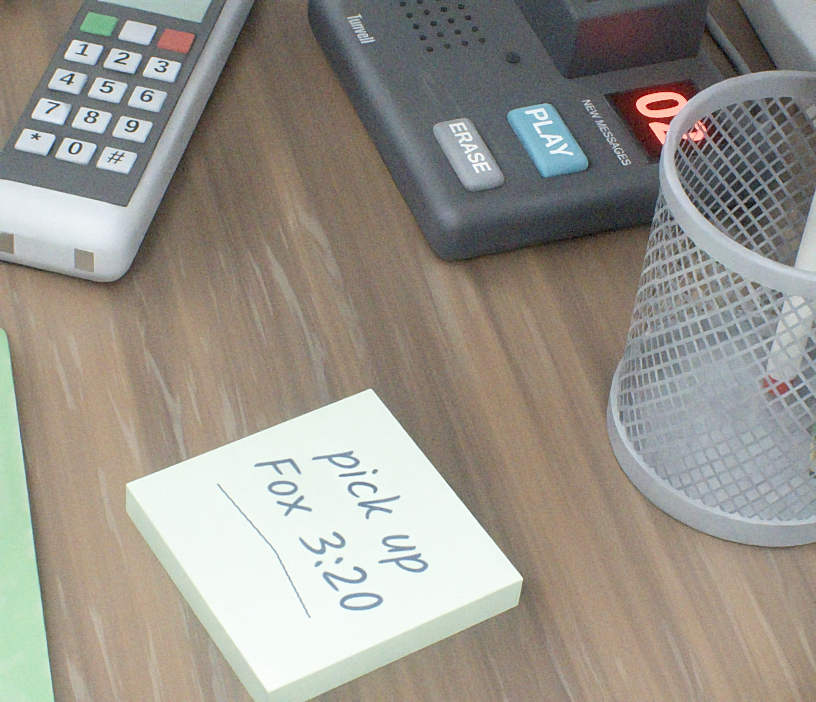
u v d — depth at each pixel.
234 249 0.695
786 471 0.647
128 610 0.597
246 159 0.724
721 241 0.569
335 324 0.677
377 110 0.717
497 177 0.690
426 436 0.649
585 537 0.628
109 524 0.616
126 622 0.594
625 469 0.643
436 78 0.726
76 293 0.676
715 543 0.630
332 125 0.740
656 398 0.619
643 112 0.721
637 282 0.701
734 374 0.592
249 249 0.696
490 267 0.700
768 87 0.619
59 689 0.577
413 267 0.697
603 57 0.730
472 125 0.705
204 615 0.591
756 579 0.623
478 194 0.689
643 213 0.708
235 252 0.694
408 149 0.703
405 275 0.694
